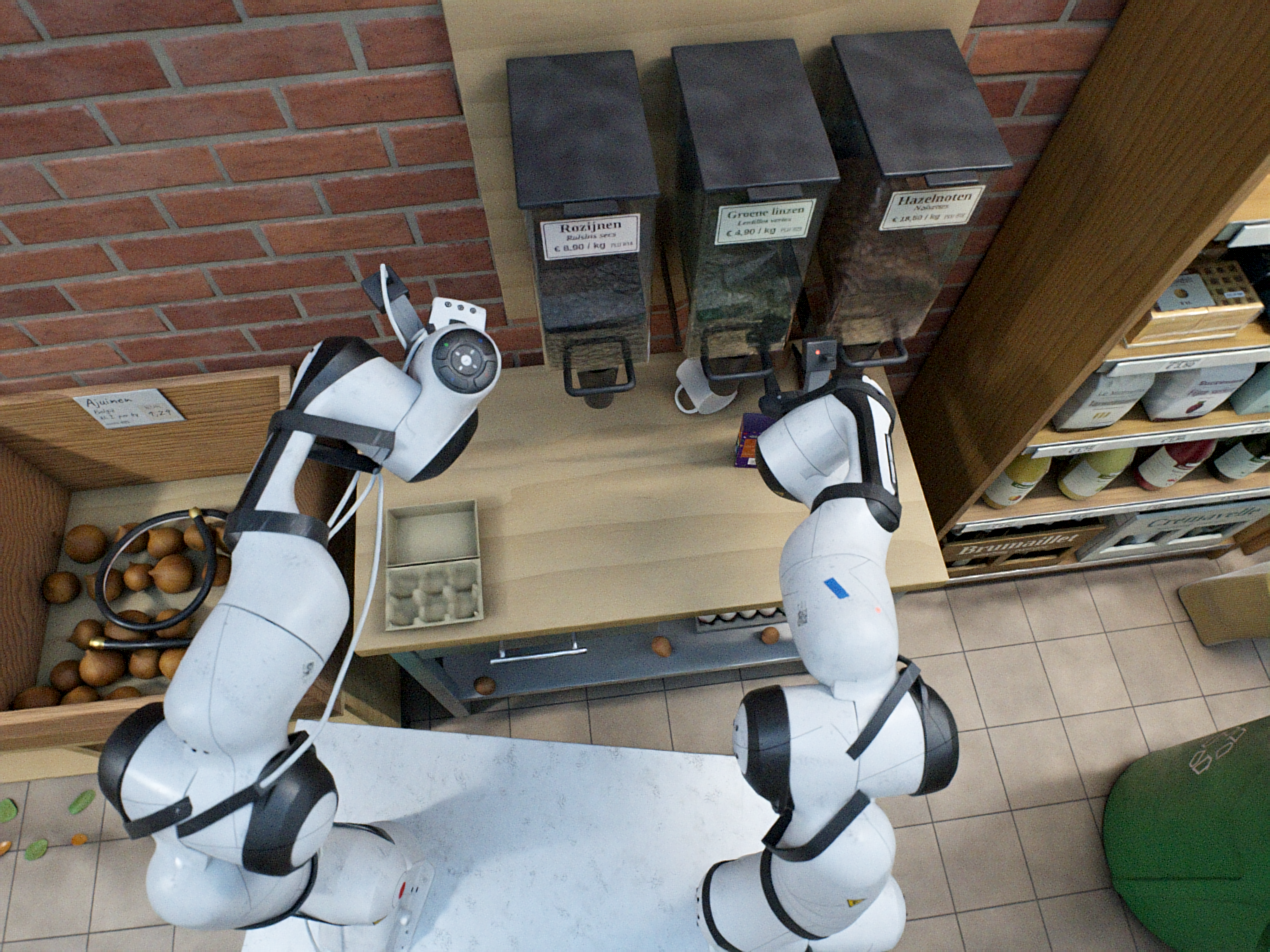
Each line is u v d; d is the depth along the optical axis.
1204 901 1.566
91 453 1.581
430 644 1.319
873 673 0.761
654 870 1.307
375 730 1.399
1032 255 1.273
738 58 0.959
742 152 0.890
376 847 0.986
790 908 0.843
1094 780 1.982
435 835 1.326
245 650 0.679
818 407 0.996
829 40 1.002
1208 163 0.902
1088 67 1.099
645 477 1.442
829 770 0.746
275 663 0.688
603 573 1.363
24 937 1.807
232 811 0.679
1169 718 2.049
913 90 0.938
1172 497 1.746
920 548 1.388
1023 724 2.041
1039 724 2.041
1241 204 0.888
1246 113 0.843
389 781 1.363
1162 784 1.736
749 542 1.390
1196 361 1.191
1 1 0.840
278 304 1.326
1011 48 1.057
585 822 1.338
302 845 0.702
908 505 1.423
